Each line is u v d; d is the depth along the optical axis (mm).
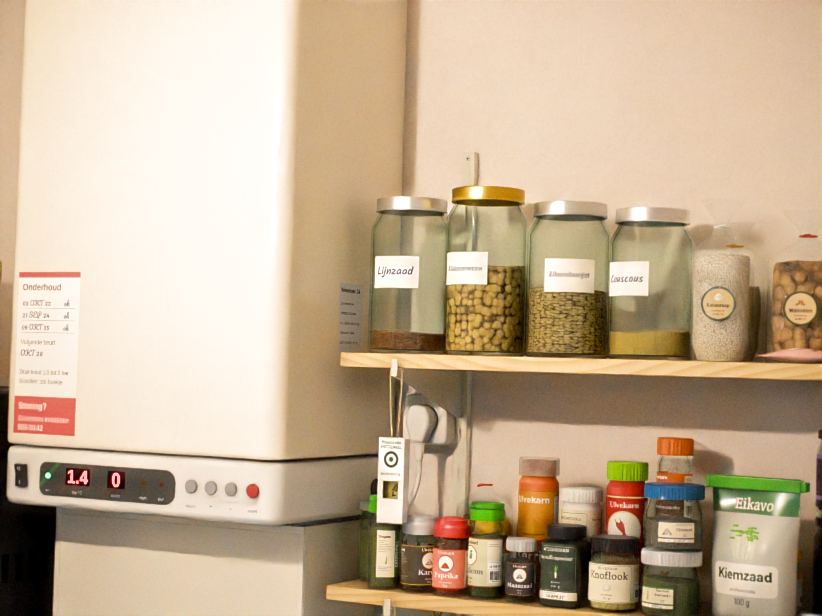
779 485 1842
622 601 1892
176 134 2072
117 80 2121
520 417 2158
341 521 2168
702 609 1945
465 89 2220
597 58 2130
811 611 1965
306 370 2038
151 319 2077
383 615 2017
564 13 2156
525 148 2173
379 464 2022
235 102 2032
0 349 2590
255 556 2105
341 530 2152
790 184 2002
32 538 2290
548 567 1931
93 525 2232
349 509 2135
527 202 2168
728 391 2027
